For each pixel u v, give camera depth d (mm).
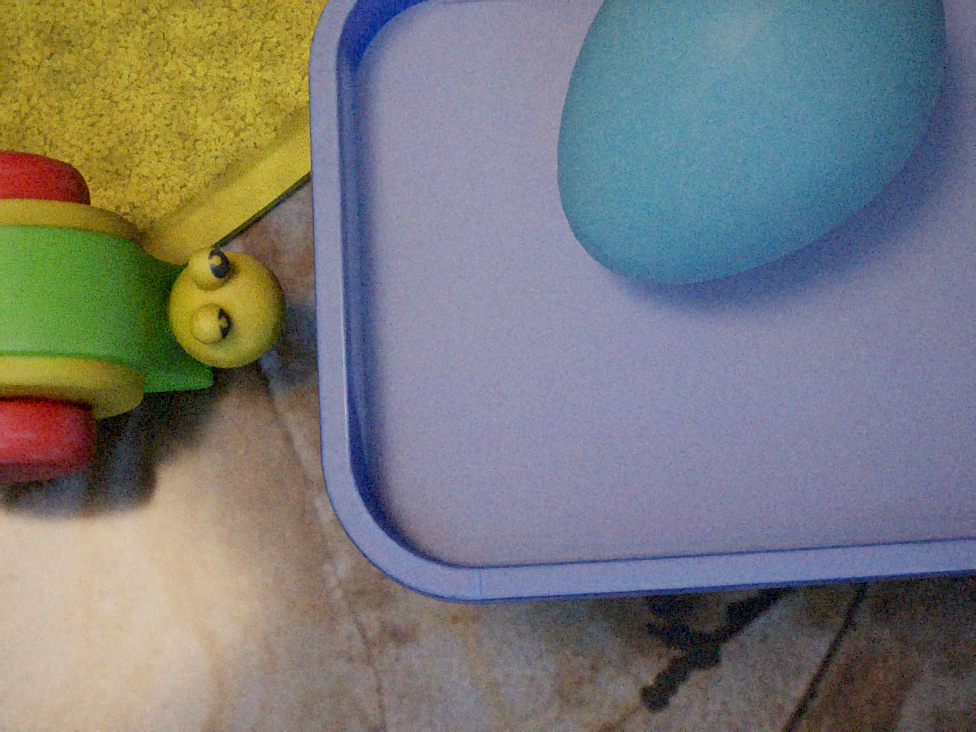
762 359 360
